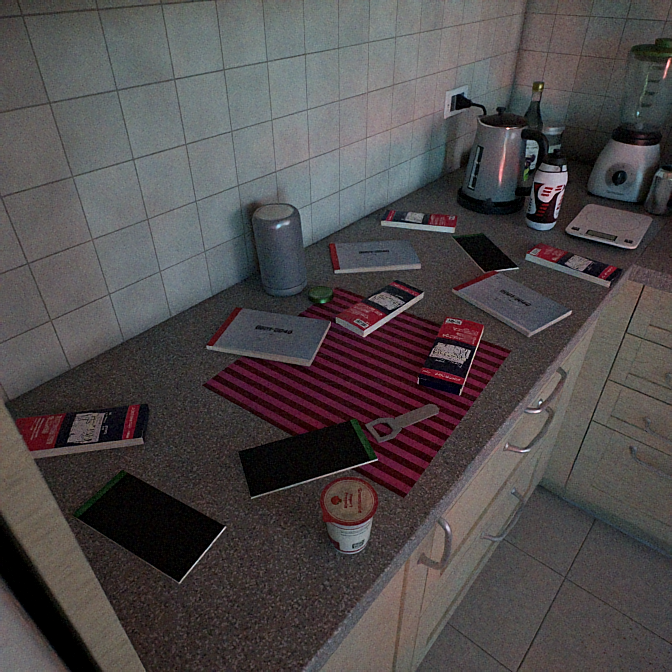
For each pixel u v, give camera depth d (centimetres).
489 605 145.9
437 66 135.9
